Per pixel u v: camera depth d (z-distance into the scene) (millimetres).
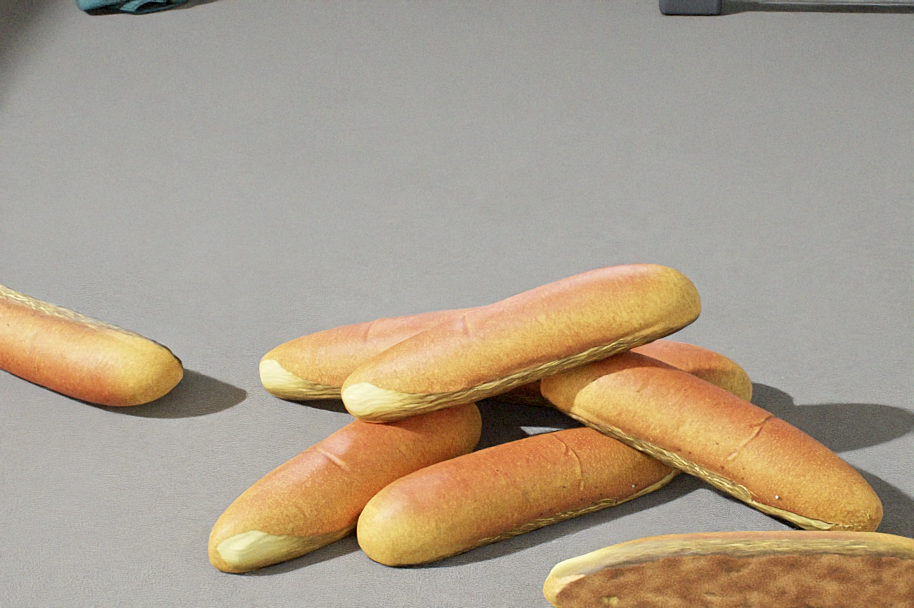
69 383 1013
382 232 1229
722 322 1121
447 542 895
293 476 906
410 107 1423
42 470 976
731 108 1423
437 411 960
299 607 873
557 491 918
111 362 1002
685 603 843
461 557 909
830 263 1191
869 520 906
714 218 1250
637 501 952
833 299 1148
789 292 1156
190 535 924
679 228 1236
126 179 1303
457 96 1443
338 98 1439
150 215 1251
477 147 1355
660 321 918
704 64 1507
